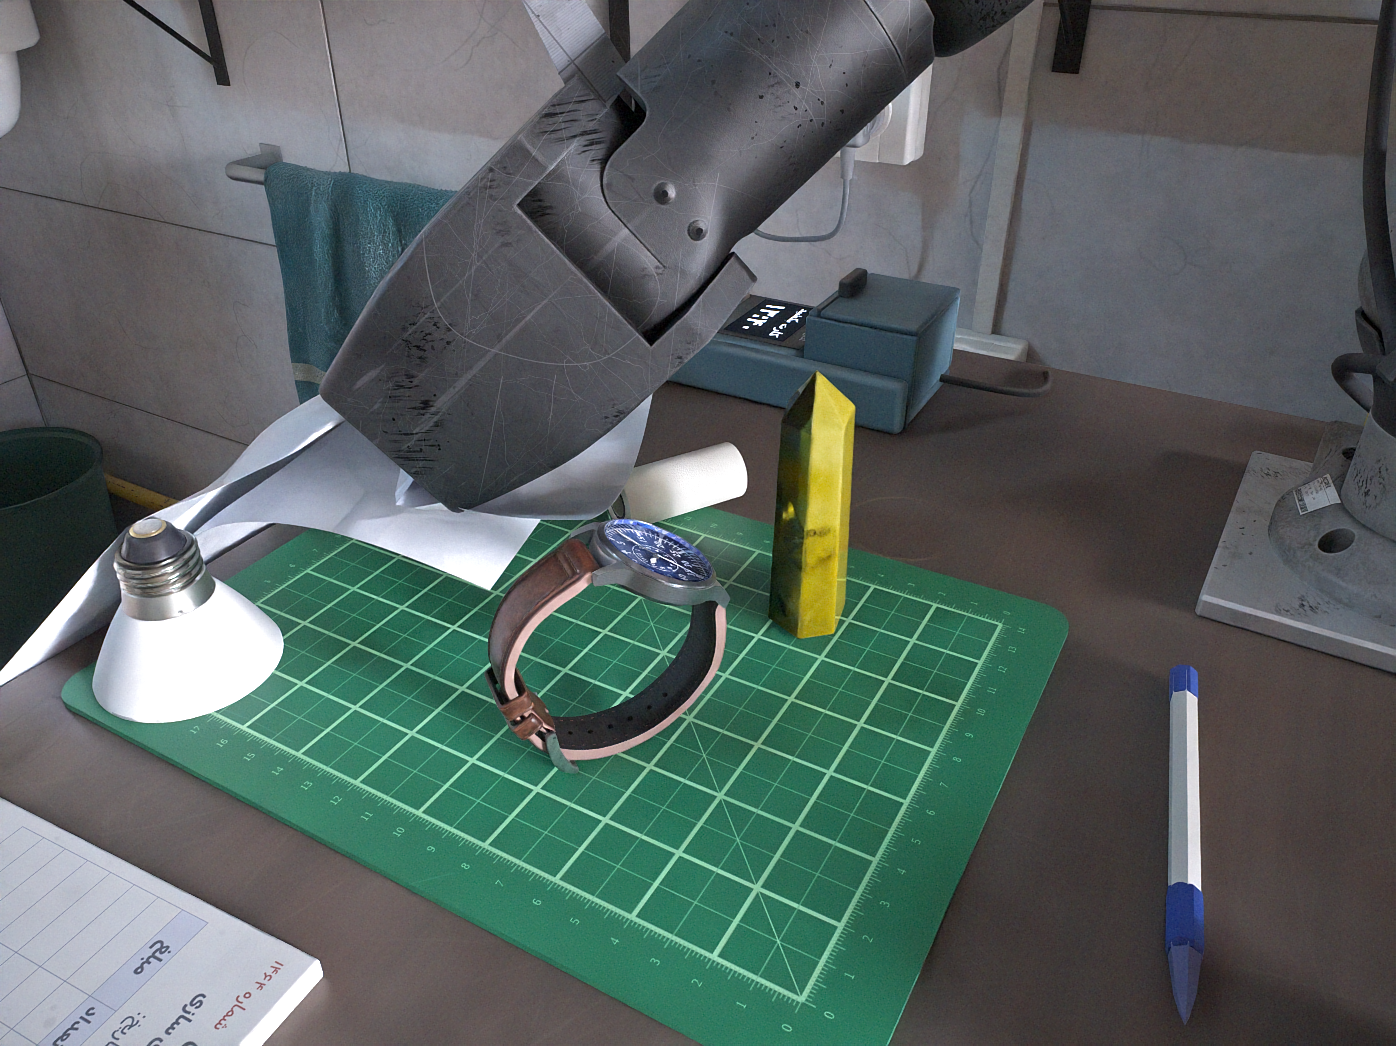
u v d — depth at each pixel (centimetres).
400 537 38.1
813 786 33.4
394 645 39.4
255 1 106.4
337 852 31.7
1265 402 77.0
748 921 29.2
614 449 41.8
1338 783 33.9
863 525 46.8
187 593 35.9
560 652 39.0
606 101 35.0
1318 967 28.3
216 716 36.2
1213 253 74.2
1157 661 39.0
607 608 41.2
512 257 31.7
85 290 144.8
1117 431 54.3
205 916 28.9
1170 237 75.1
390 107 104.2
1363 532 40.5
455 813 32.5
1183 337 77.7
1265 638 40.1
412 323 32.1
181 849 31.8
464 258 31.5
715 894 29.9
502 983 28.0
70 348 153.5
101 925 28.7
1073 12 71.2
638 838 31.6
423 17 97.5
